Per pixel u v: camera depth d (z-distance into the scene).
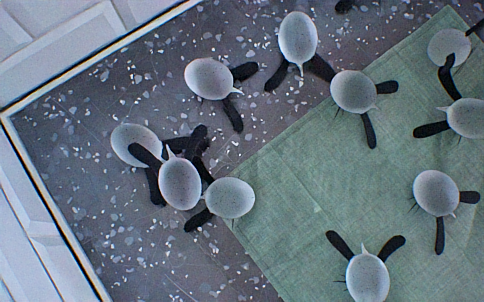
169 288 0.456
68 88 0.490
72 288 0.399
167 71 0.494
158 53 0.497
